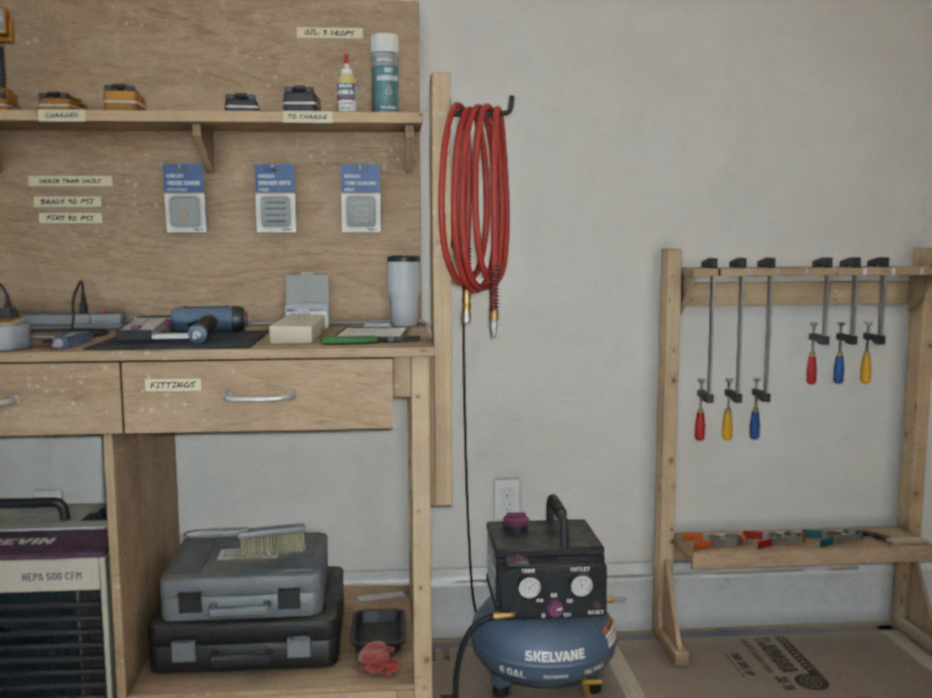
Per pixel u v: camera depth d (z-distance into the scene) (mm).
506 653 2144
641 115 2419
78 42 2160
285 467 2464
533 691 2250
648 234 2461
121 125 2080
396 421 2472
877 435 2589
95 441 2414
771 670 2353
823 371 2551
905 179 2499
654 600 2554
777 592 2611
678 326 2415
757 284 2464
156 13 2165
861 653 2445
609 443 2528
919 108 2477
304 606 2019
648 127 2424
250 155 2225
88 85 2174
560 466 2526
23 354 1766
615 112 2412
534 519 2539
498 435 2500
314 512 2486
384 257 2283
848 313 2535
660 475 2482
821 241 2503
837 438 2580
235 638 1998
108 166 2201
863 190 2494
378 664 1986
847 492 2604
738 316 2380
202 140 2085
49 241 2213
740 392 2540
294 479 2470
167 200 2193
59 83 2168
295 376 1823
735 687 2266
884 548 2373
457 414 2483
